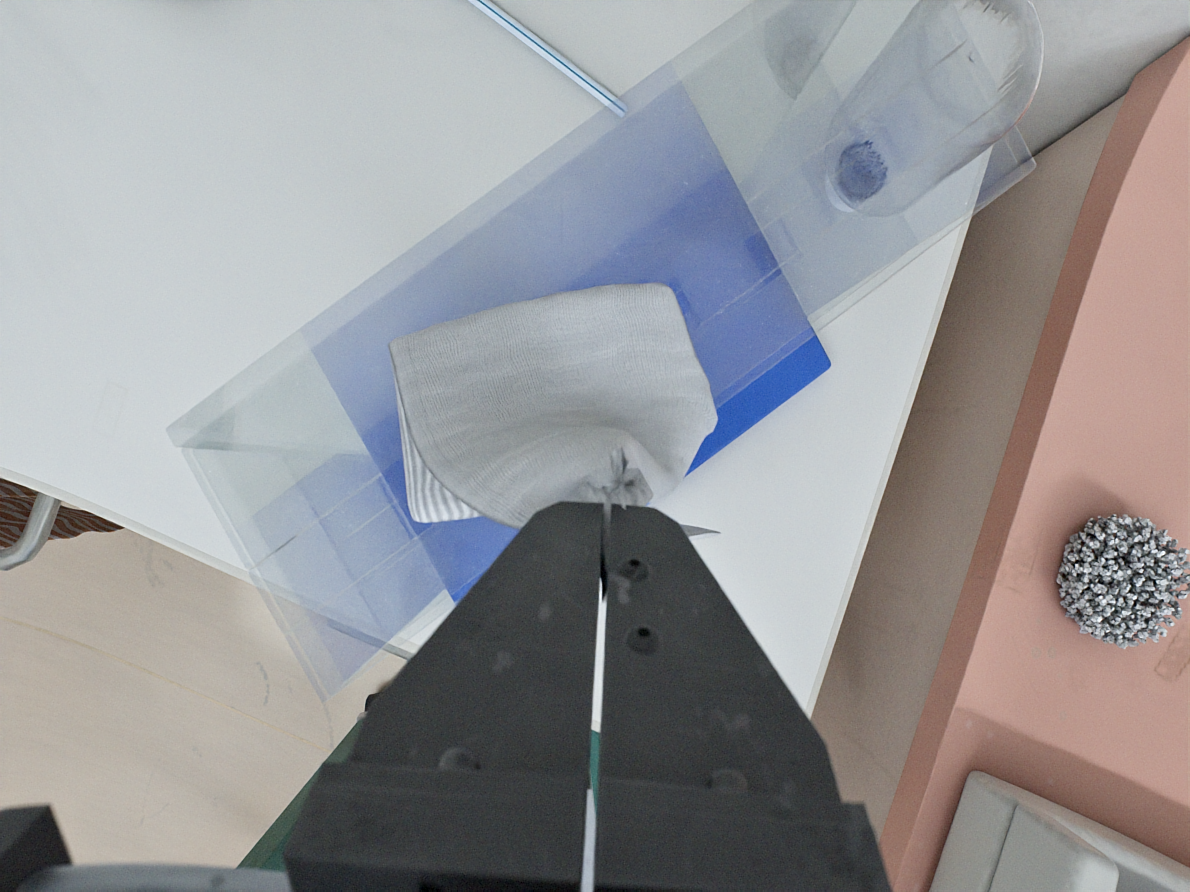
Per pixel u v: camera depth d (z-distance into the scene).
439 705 0.105
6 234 0.391
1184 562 0.394
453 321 0.190
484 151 0.405
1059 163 0.496
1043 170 0.513
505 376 0.189
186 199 0.396
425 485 0.192
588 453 0.158
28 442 0.392
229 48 0.397
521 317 0.192
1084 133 0.479
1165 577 0.396
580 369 0.194
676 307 0.196
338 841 0.079
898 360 0.419
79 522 0.572
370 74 0.401
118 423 0.394
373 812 0.082
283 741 1.183
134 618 1.168
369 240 0.402
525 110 0.406
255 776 1.181
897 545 0.550
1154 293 0.417
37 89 0.392
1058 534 0.415
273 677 1.182
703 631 0.121
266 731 1.181
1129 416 0.417
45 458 0.392
